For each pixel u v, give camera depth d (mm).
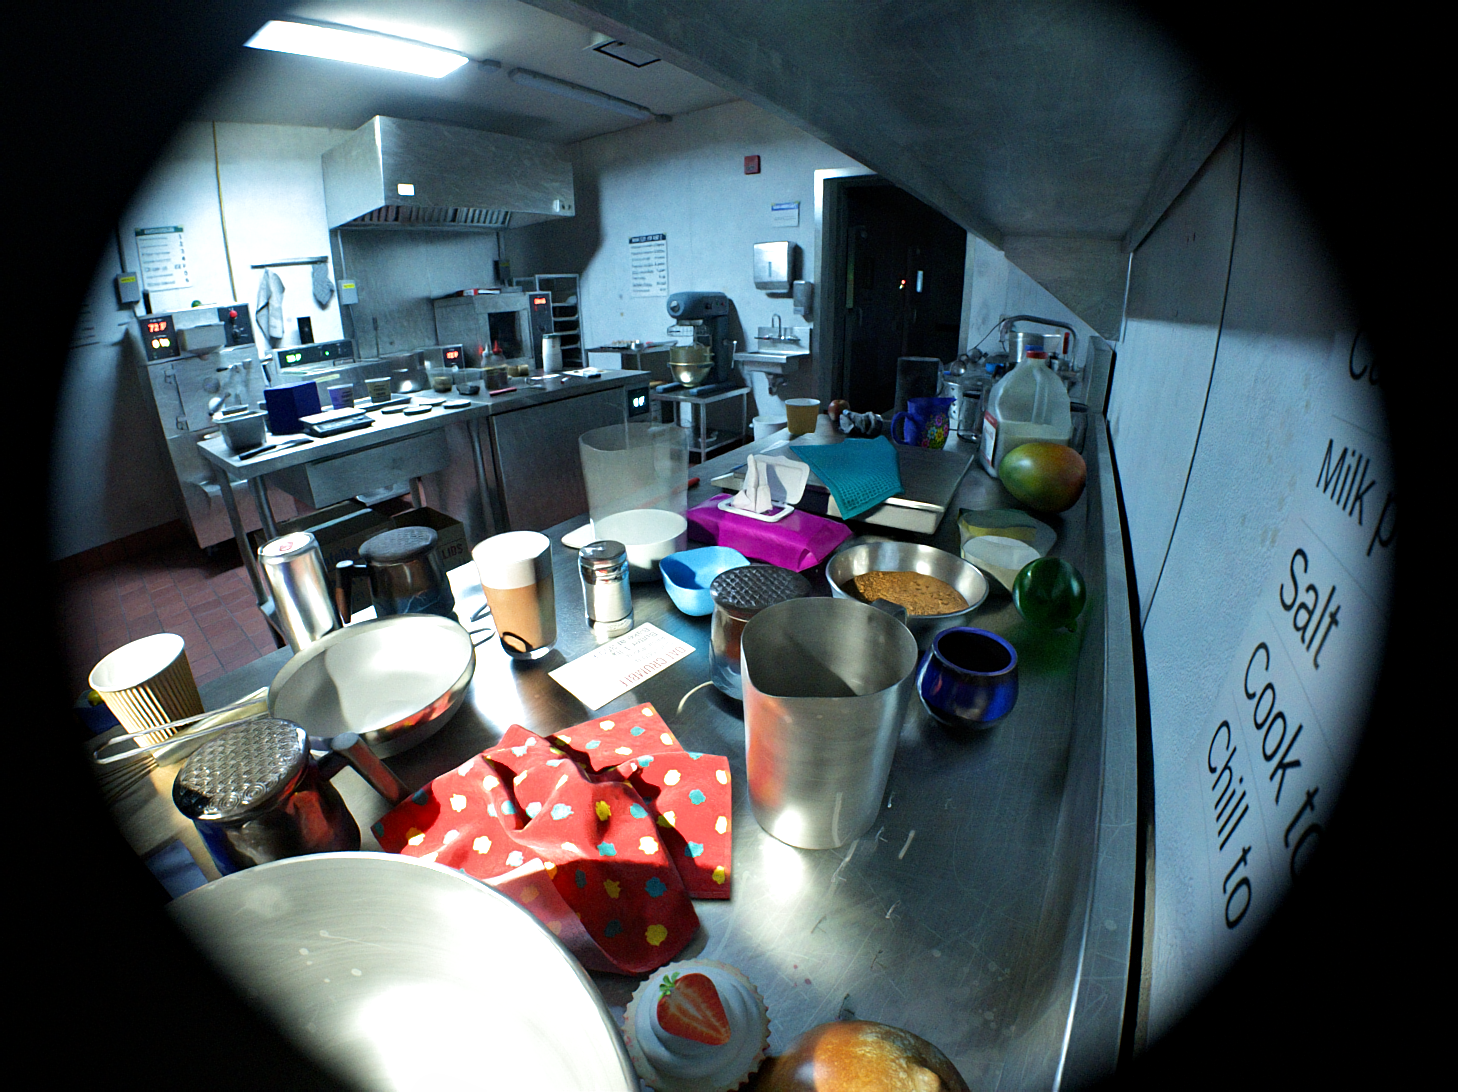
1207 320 352
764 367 3966
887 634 365
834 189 4836
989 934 279
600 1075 168
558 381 2453
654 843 326
